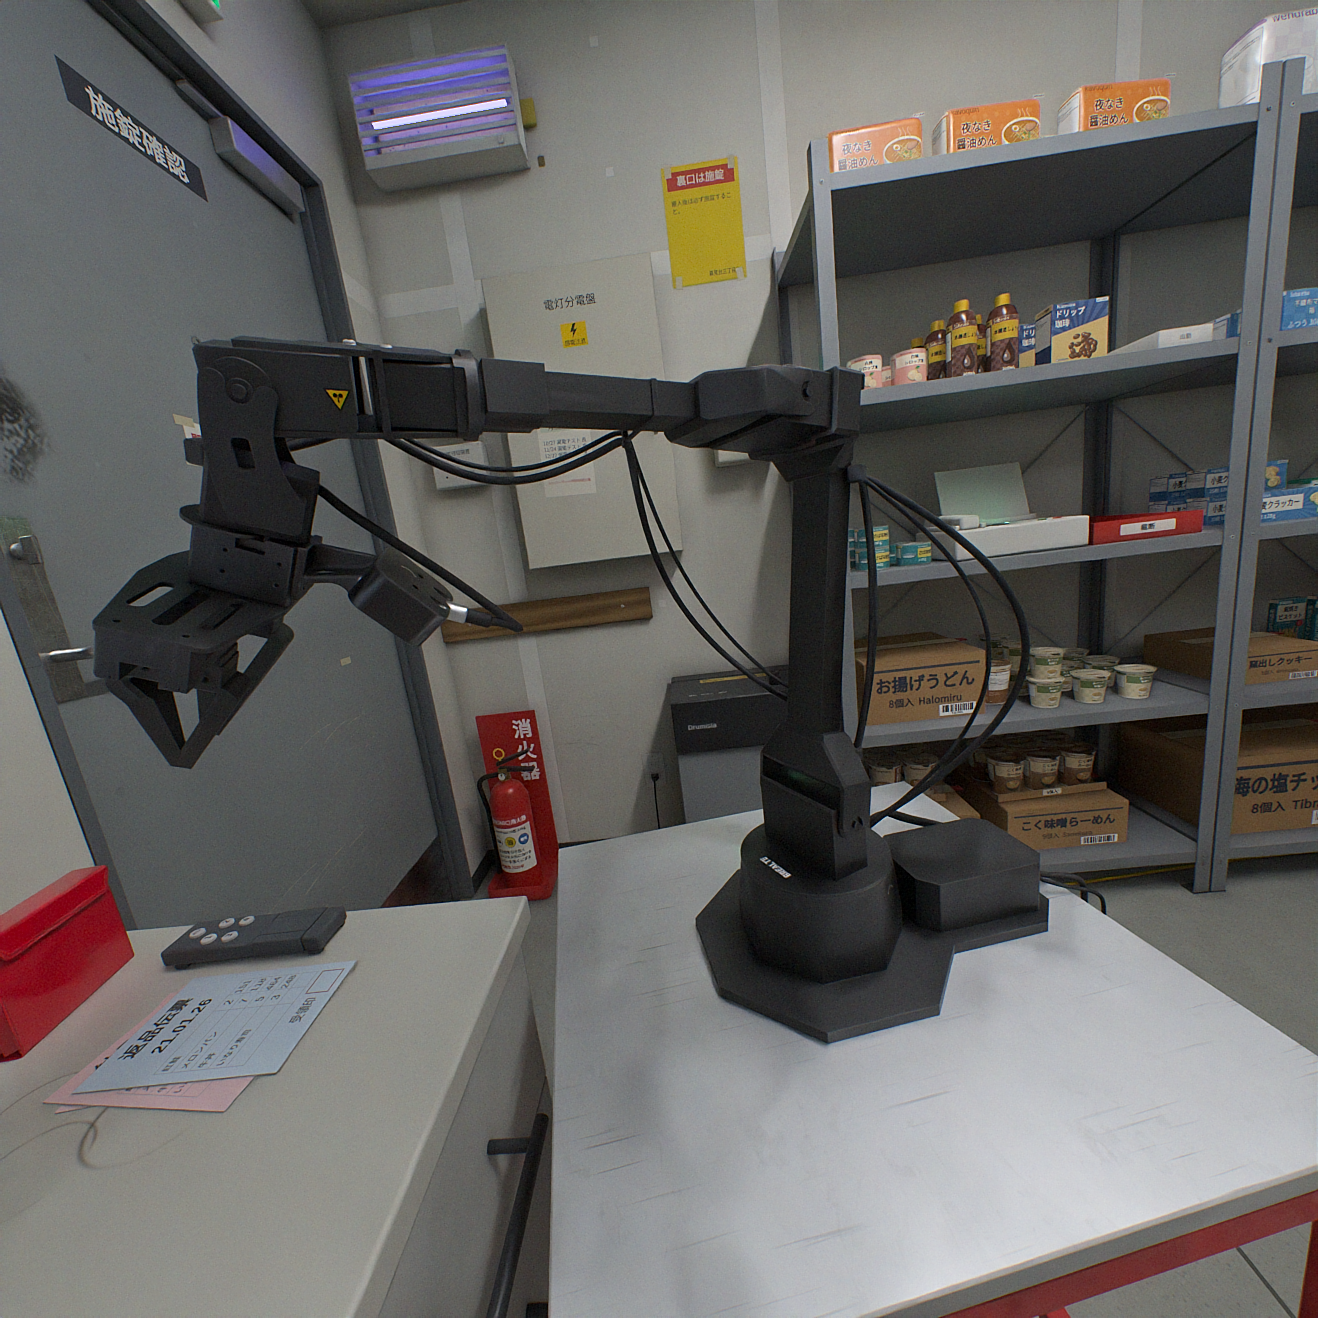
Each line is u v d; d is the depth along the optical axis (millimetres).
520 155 1468
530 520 1605
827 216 1135
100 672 234
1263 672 1379
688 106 1480
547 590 1765
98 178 879
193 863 907
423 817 1661
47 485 757
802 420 354
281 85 1280
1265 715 1614
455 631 1784
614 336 1495
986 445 1628
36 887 644
